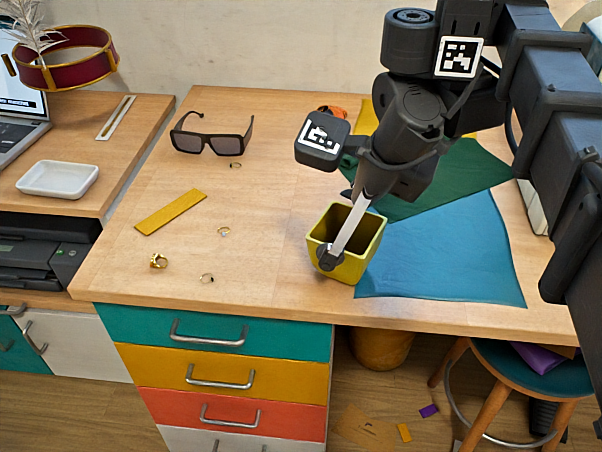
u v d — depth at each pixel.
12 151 0.952
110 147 0.989
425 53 0.358
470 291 0.668
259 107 1.051
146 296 0.665
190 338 0.700
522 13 0.338
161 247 0.733
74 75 0.838
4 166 0.930
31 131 1.006
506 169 0.879
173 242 0.741
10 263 1.058
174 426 1.029
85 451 1.231
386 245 0.735
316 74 1.089
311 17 1.001
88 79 0.857
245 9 1.005
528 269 0.699
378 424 1.282
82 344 1.189
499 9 0.358
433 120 0.373
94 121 1.066
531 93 0.269
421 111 0.374
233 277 0.689
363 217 0.665
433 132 0.381
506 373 0.885
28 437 1.258
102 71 0.875
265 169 0.882
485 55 1.016
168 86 1.154
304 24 1.013
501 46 0.351
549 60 0.276
